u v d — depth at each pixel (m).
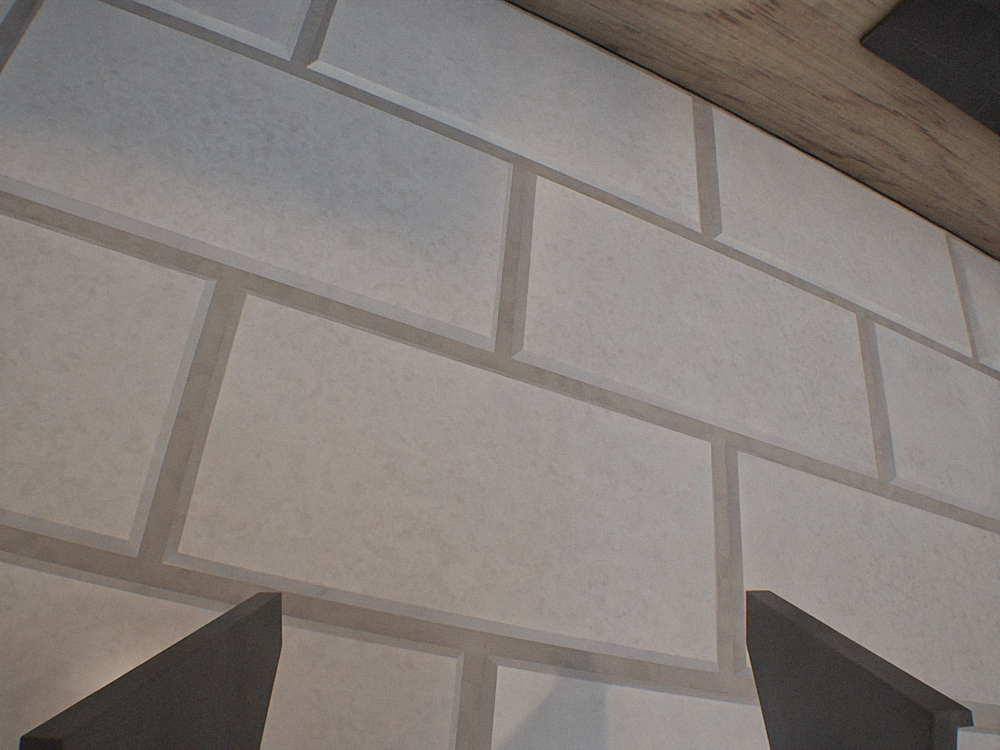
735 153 0.323
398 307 0.220
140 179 0.200
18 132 0.190
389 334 0.218
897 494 0.286
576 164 0.277
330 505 0.189
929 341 0.338
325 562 0.183
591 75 0.302
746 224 0.306
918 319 0.337
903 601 0.262
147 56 0.216
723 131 0.326
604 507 0.224
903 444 0.297
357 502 0.192
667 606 0.219
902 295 0.338
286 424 0.192
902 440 0.297
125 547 0.165
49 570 0.156
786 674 0.129
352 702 0.172
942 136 0.338
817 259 0.319
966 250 0.384
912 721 0.086
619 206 0.281
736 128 0.331
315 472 0.191
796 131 0.345
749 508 0.247
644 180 0.290
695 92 0.333
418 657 0.183
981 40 0.290
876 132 0.341
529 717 0.189
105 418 0.173
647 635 0.213
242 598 0.173
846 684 0.104
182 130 0.212
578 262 0.257
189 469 0.179
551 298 0.246
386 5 0.267
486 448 0.214
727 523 0.244
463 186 0.249
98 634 0.155
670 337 0.262
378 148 0.240
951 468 0.305
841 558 0.257
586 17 0.306
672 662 0.215
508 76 0.280
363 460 0.197
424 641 0.188
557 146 0.276
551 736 0.189
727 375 0.267
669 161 0.301
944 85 0.311
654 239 0.278
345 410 0.201
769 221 0.314
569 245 0.259
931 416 0.312
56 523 0.160
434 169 0.246
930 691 0.089
